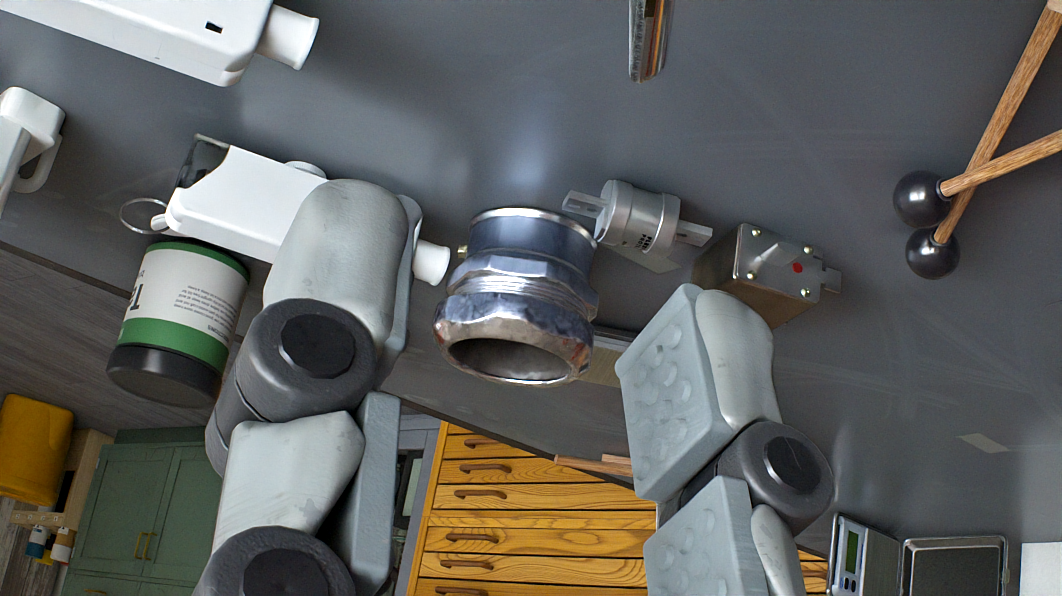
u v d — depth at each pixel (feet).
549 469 9.156
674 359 0.456
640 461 0.456
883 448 2.646
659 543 0.432
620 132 1.592
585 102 1.537
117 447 15.737
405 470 11.368
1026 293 1.817
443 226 1.954
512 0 1.358
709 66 1.415
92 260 2.367
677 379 0.450
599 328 2.217
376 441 0.351
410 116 1.642
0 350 13.491
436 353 2.540
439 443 9.922
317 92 1.619
